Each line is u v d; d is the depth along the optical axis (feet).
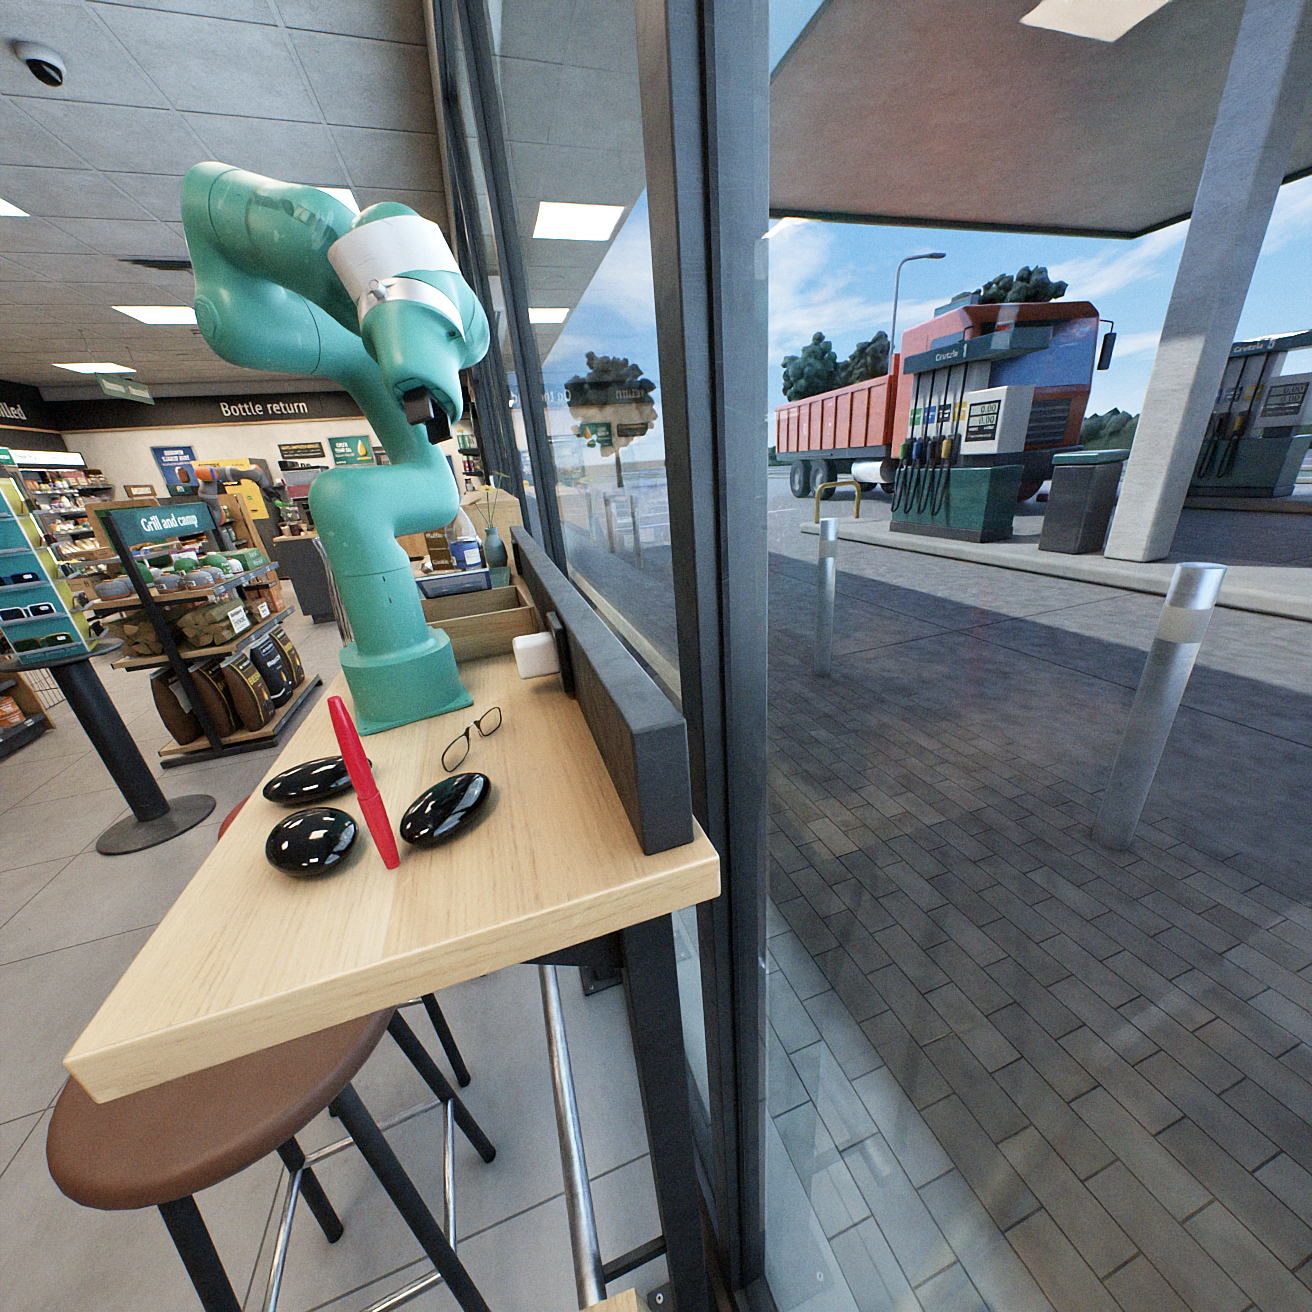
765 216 0.992
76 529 21.809
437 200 10.482
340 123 8.033
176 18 6.060
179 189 9.407
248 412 26.085
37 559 5.947
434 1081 2.953
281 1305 2.969
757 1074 2.034
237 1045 0.972
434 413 1.362
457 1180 3.437
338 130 8.187
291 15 6.140
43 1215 3.429
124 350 19.006
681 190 0.933
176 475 26.091
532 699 2.119
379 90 7.422
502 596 3.136
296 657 11.497
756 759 1.463
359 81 7.227
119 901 6.088
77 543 21.953
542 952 1.136
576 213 12.184
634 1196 3.296
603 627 1.804
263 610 10.314
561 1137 2.759
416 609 1.997
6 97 6.993
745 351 1.067
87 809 7.991
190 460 26.065
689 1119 1.989
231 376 24.545
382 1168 2.105
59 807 8.105
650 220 1.056
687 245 0.967
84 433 24.508
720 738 1.396
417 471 1.971
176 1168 1.560
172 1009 0.950
